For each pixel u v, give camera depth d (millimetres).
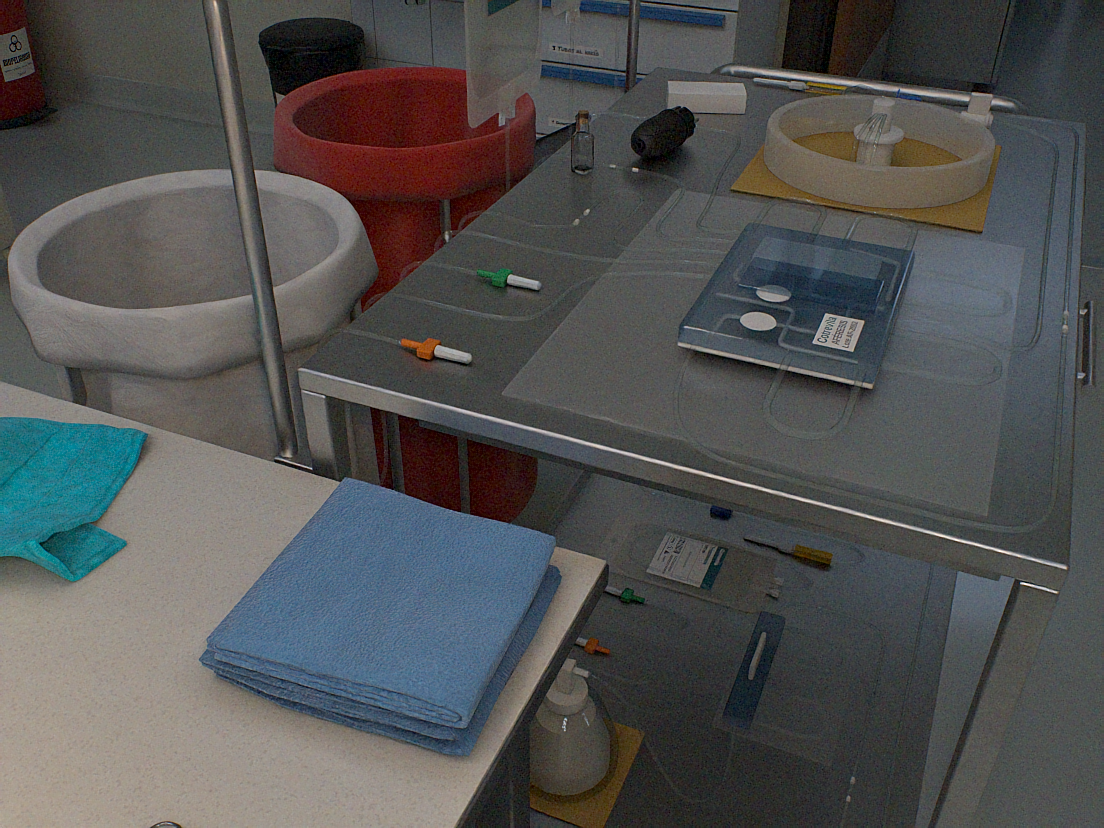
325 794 600
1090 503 2007
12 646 690
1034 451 725
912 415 760
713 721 1203
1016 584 658
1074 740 1553
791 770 1150
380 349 829
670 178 1123
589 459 735
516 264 953
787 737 1186
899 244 994
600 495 1539
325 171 1357
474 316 874
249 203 751
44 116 3643
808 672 1265
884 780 1140
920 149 1192
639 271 944
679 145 1191
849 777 1143
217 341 1006
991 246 992
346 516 736
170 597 729
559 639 699
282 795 599
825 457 717
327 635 644
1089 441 2173
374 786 605
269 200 1266
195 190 1259
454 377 796
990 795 1474
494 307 887
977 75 3818
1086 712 1595
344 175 1348
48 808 591
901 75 3922
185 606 722
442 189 1355
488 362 815
